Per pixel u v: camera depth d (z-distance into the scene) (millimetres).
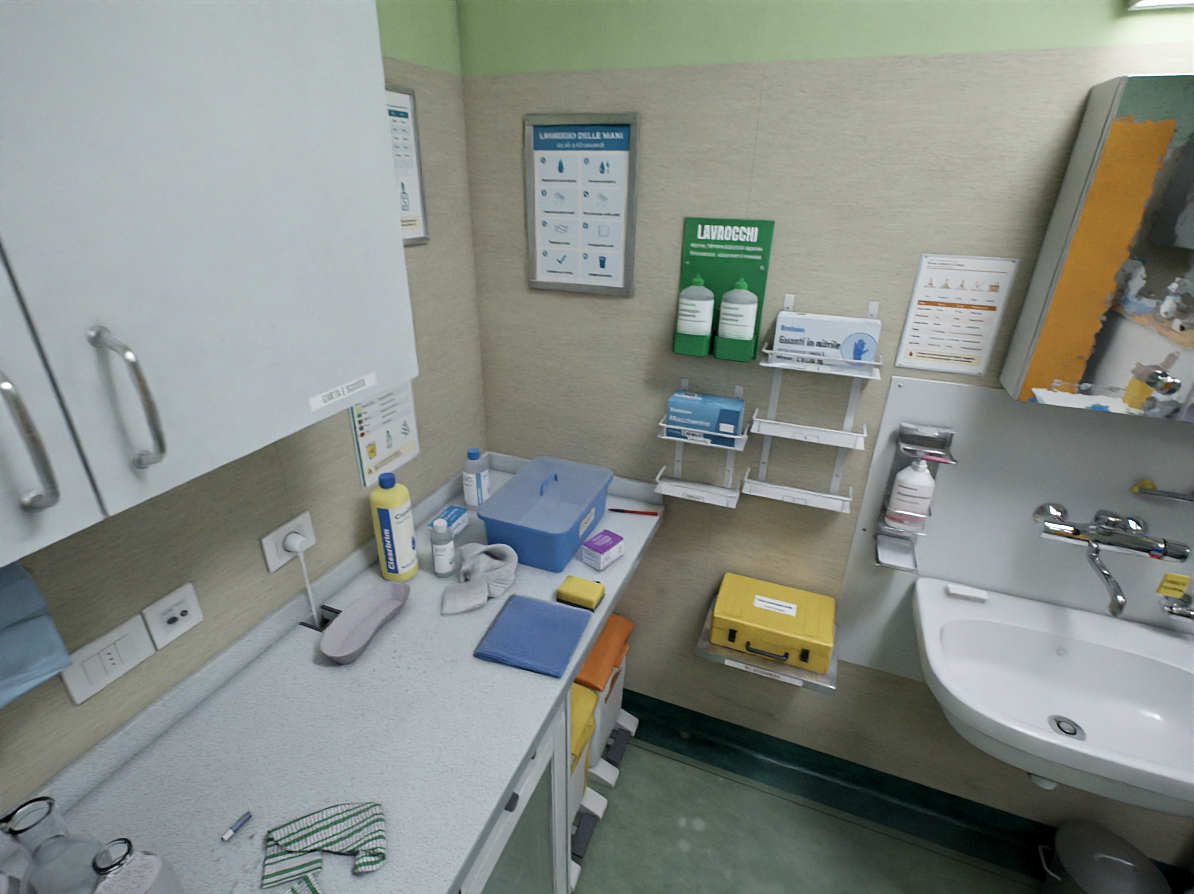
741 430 1570
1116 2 1015
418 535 1576
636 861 1682
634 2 1281
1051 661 1366
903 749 1774
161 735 1010
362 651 1179
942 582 1507
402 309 935
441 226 1509
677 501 1730
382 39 1226
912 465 1381
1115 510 1311
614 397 1674
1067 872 1477
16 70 465
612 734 2061
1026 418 1306
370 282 860
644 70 1323
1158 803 1081
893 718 1744
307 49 700
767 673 1541
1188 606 1325
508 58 1424
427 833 868
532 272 1606
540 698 1094
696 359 1540
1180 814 1083
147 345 590
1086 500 1325
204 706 1066
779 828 1773
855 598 1632
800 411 1492
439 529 1364
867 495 1507
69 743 891
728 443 1496
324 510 1297
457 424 1734
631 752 1998
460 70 1478
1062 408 1273
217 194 629
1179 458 1230
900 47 1145
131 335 574
